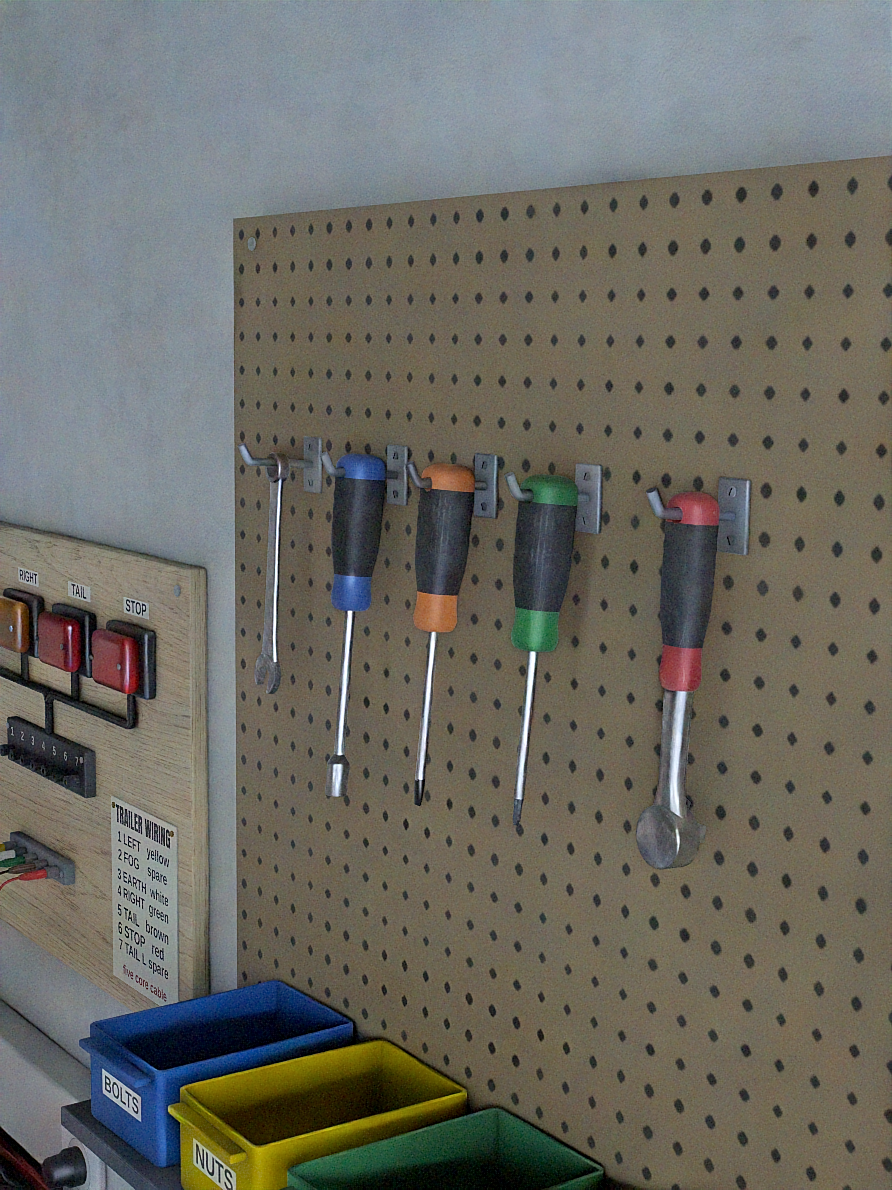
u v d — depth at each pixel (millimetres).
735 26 971
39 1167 1918
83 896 1726
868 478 887
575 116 1084
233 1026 1380
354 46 1273
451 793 1199
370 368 1242
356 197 1285
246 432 1390
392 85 1238
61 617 1661
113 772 1650
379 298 1227
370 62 1258
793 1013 955
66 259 1696
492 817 1163
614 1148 1086
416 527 1210
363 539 1193
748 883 976
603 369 1043
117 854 1652
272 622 1300
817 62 926
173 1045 1350
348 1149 1148
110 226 1614
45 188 1724
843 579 905
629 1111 1072
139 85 1548
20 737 1795
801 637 931
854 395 890
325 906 1344
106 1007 1745
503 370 1120
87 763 1673
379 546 1249
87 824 1706
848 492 898
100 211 1629
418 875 1238
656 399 1008
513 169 1136
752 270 940
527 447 1106
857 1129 924
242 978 1460
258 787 1415
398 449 1215
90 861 1706
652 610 1023
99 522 1678
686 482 993
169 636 1537
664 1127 1047
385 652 1252
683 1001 1025
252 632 1405
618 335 1030
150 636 1552
